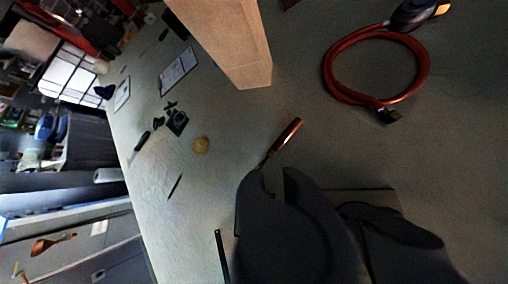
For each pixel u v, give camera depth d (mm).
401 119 235
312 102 314
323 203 76
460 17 239
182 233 359
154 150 528
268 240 57
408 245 101
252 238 58
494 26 214
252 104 387
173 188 410
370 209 196
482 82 203
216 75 498
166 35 857
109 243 957
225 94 446
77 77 1750
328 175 258
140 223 439
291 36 402
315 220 65
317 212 70
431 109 222
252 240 57
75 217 832
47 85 1579
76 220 833
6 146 1300
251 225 66
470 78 211
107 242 948
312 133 294
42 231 697
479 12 228
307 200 80
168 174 450
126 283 1067
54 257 712
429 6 228
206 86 504
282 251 51
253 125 364
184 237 352
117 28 1441
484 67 207
